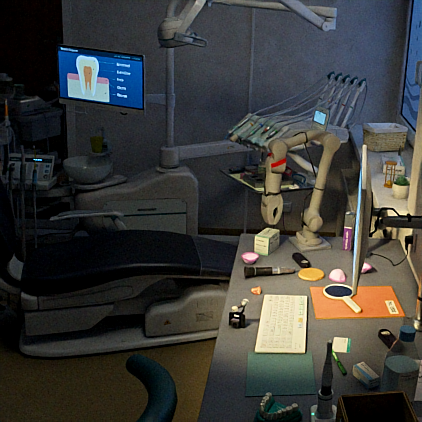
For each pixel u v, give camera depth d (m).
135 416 2.691
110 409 2.717
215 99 4.282
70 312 3.030
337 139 2.647
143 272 3.080
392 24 4.344
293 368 1.849
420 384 1.843
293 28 4.239
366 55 4.373
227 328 2.027
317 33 4.275
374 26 4.327
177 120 4.278
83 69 3.312
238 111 4.331
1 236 2.810
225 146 3.912
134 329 3.270
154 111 4.236
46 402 2.716
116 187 3.535
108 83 3.307
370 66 4.399
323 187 2.700
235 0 3.416
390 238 3.210
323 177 2.685
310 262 2.587
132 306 3.251
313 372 1.840
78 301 3.020
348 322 2.147
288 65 4.302
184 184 3.649
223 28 4.163
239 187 4.481
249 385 1.748
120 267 3.034
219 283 3.417
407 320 2.186
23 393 2.756
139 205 3.575
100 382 2.886
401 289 2.436
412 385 1.645
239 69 4.254
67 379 2.882
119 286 3.078
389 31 4.354
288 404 1.690
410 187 2.766
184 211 3.695
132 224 3.588
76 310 3.038
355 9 4.273
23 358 2.998
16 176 3.347
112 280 3.030
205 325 3.311
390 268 2.615
